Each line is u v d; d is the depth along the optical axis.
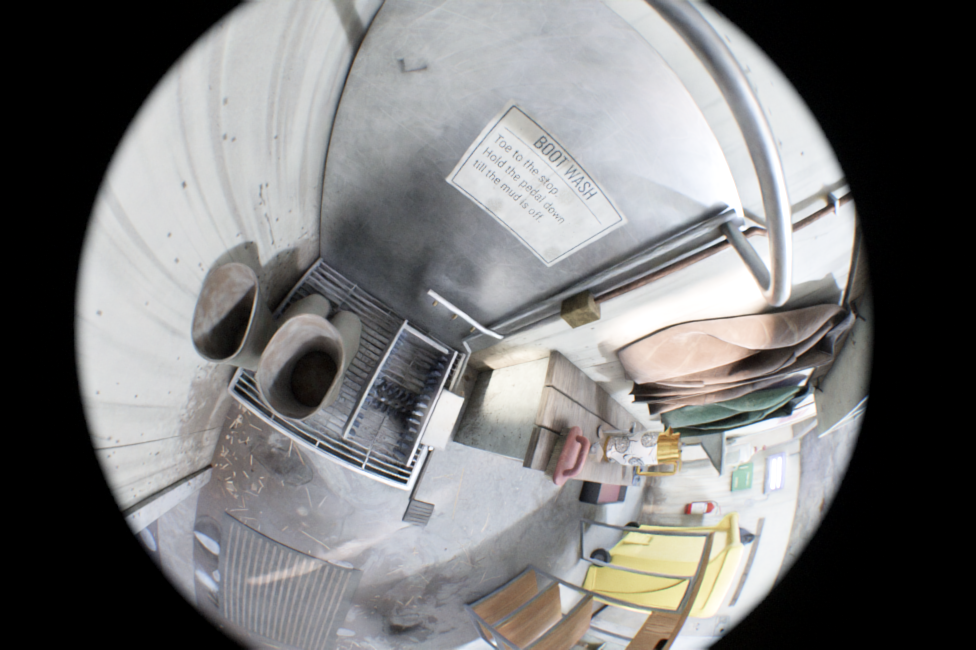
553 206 0.298
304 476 0.506
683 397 0.425
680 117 0.109
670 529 0.975
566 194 0.274
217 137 0.076
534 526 0.914
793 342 0.137
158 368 0.107
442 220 0.390
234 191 0.168
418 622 0.383
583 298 0.399
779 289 0.071
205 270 0.187
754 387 0.262
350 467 0.507
